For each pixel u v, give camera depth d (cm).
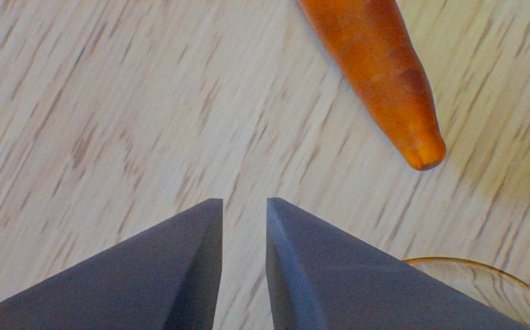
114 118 29.8
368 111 29.5
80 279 11.2
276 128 29.6
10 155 30.0
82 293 10.9
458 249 29.3
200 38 29.7
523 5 29.2
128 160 29.8
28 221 29.9
